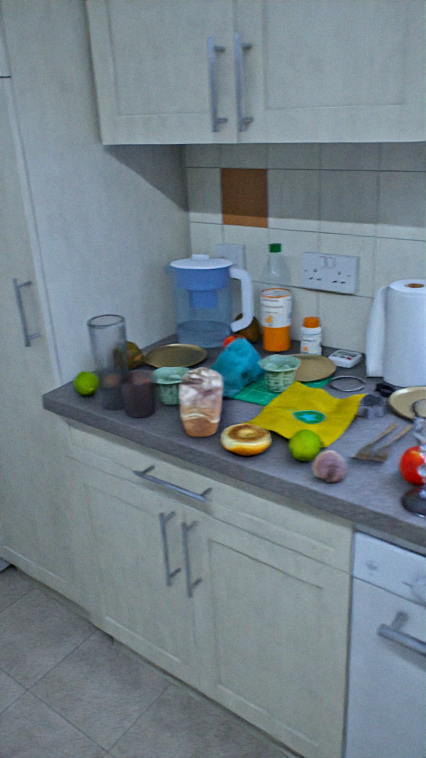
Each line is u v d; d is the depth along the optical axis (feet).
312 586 4.059
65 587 6.327
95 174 5.024
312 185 5.115
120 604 5.635
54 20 4.445
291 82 3.837
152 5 4.236
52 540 6.195
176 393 4.607
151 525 4.909
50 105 4.562
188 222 6.021
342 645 4.046
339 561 3.802
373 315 4.859
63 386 5.082
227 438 3.961
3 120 4.385
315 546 3.881
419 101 3.410
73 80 4.675
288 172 5.204
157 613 5.312
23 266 4.845
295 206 5.276
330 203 5.075
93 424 4.655
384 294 4.834
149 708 5.734
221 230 5.828
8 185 4.606
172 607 5.140
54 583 6.445
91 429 4.896
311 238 5.291
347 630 3.971
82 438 5.062
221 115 4.184
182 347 5.705
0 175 4.663
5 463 6.220
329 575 3.895
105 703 5.806
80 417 4.725
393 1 3.338
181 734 5.481
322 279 5.262
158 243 5.777
